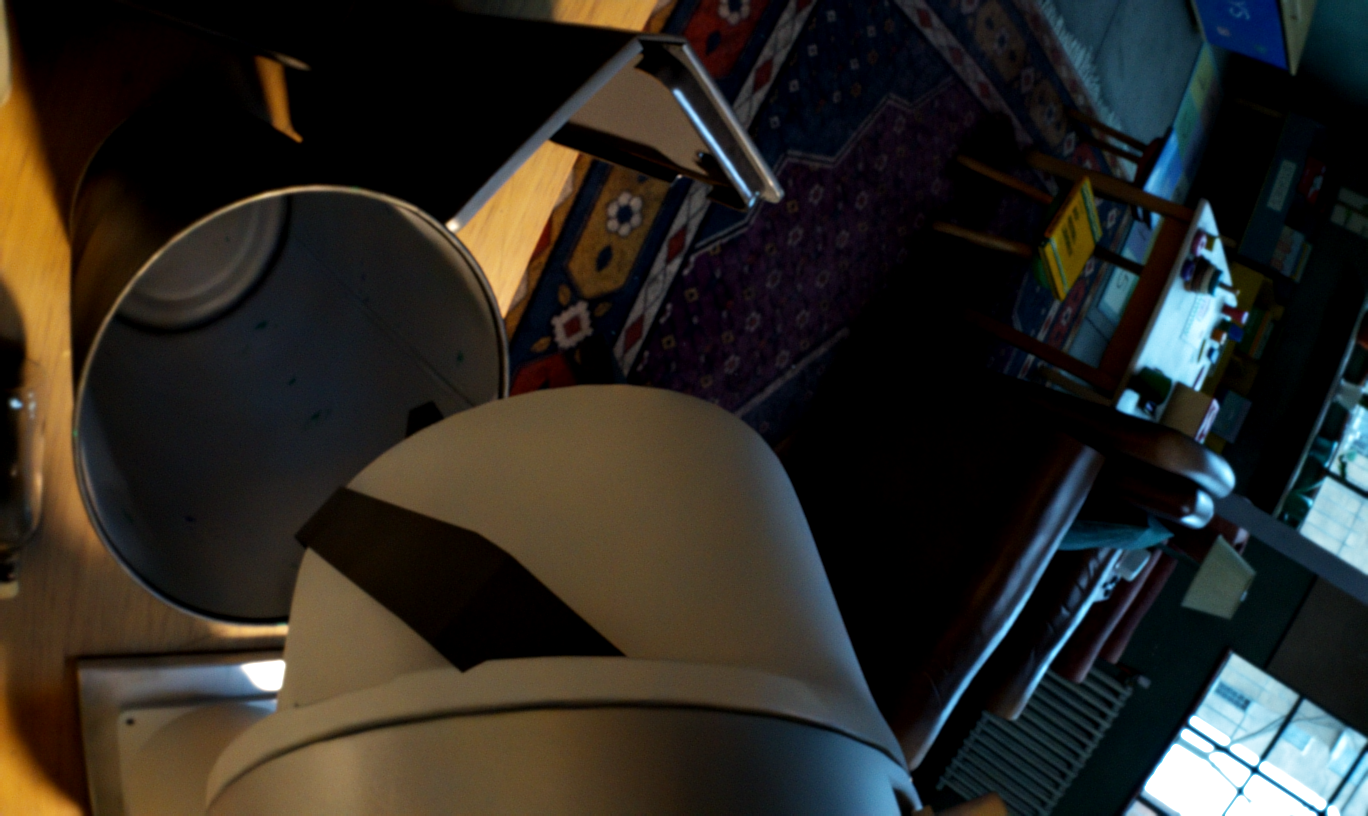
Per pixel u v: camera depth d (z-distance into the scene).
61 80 0.204
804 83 1.444
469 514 0.086
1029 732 3.765
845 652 0.086
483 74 0.243
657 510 0.087
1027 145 2.091
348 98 0.291
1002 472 1.629
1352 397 2.981
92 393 0.179
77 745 0.315
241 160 0.151
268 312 0.289
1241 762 3.327
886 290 1.936
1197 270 1.840
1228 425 3.411
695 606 0.078
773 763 0.059
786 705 0.064
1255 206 3.123
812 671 0.074
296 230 0.295
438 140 0.232
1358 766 2.954
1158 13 2.334
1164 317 1.858
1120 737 3.603
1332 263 3.205
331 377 0.246
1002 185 1.988
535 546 0.081
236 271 0.296
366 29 0.289
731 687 0.062
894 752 0.075
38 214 0.221
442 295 0.198
